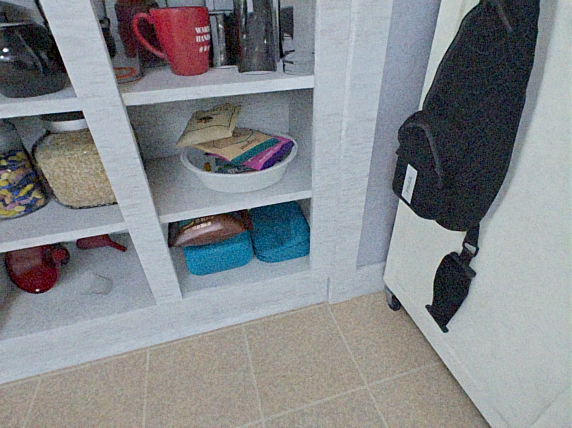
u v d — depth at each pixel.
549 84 0.378
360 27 0.500
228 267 0.781
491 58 0.376
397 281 0.790
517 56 0.361
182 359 0.753
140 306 0.712
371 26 0.503
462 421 0.634
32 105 0.465
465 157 0.430
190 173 0.759
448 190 0.461
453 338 0.629
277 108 0.855
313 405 0.664
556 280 0.412
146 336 0.781
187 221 0.714
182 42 0.531
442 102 0.451
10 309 0.713
